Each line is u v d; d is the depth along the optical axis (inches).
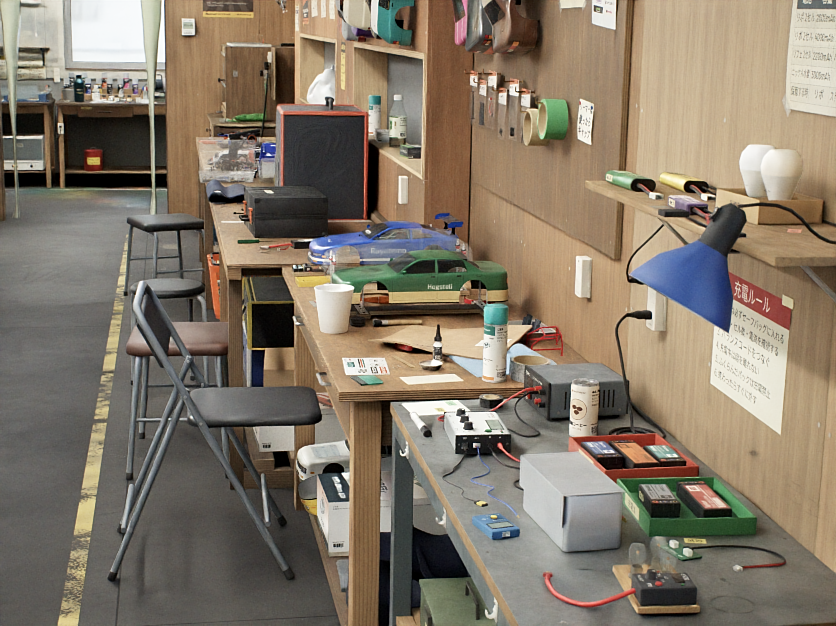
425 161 175.72
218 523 171.15
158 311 163.02
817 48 82.01
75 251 362.19
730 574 80.35
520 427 108.46
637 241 114.47
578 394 105.42
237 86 384.34
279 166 213.16
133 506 176.45
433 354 127.10
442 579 114.88
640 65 113.00
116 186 498.11
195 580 153.83
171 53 409.73
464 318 145.49
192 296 225.98
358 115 210.79
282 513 175.01
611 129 118.75
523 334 133.66
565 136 132.52
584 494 82.51
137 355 185.36
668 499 89.28
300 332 171.41
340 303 136.44
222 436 186.92
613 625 73.27
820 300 82.41
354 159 212.09
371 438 118.64
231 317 178.57
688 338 103.56
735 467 95.31
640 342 114.17
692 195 93.45
